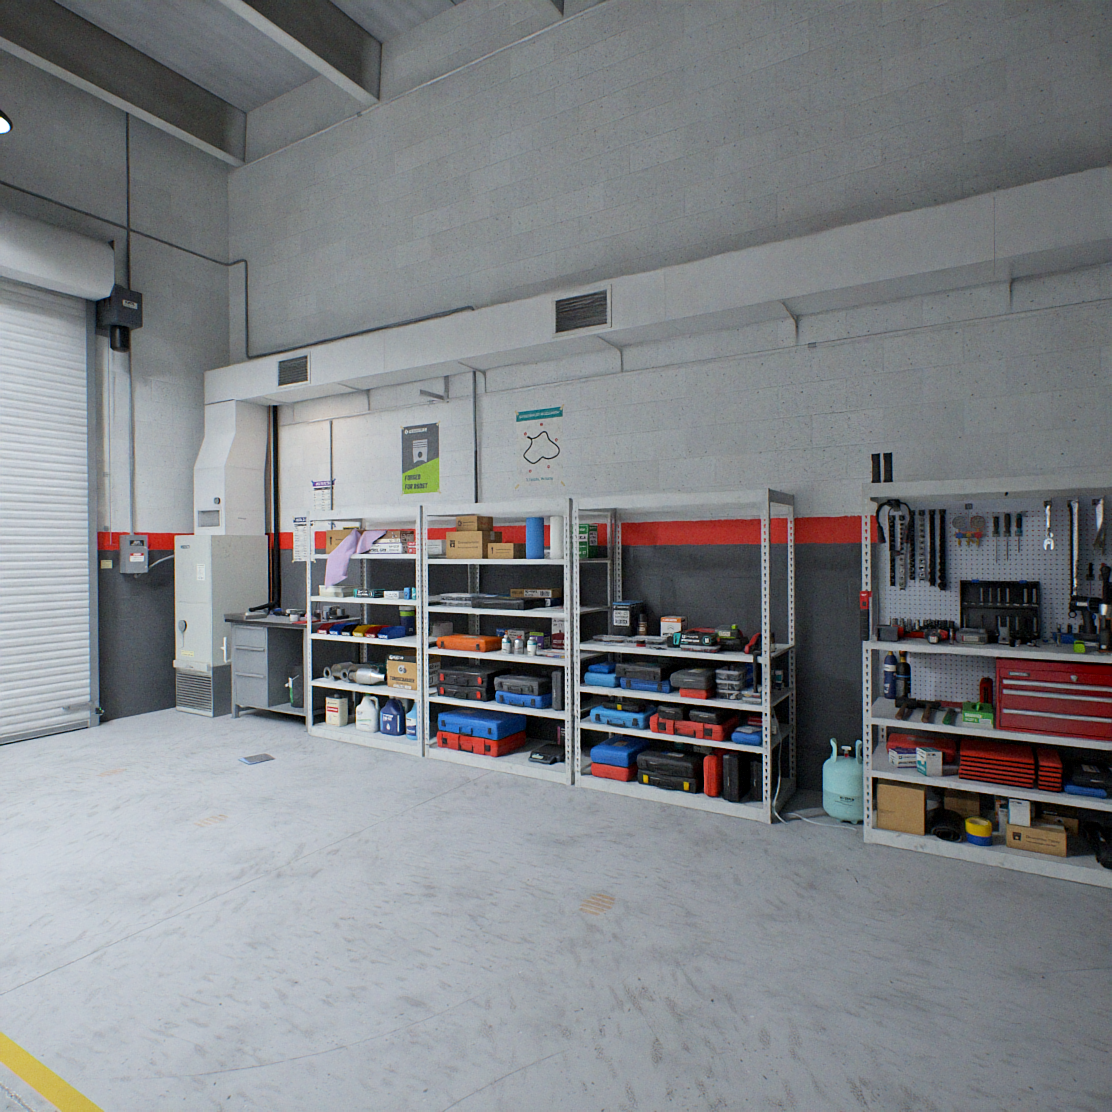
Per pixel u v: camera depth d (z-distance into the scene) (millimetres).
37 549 5839
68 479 6057
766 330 4543
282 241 6970
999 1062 2077
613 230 5101
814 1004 2347
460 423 5837
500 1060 2101
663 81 4894
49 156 5997
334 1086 2004
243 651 6363
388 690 5387
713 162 4715
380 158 6281
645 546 4990
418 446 6074
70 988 2464
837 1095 1957
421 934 2793
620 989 2435
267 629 6195
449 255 5884
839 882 3200
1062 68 3735
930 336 4063
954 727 3424
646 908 2982
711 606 4745
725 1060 2094
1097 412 3670
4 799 4362
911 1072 2041
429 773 4806
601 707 4521
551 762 4742
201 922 2896
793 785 4353
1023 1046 2143
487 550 5131
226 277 7388
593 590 5207
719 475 4710
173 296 6906
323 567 6701
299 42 5554
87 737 5811
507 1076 2037
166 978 2518
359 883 3225
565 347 5040
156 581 6753
